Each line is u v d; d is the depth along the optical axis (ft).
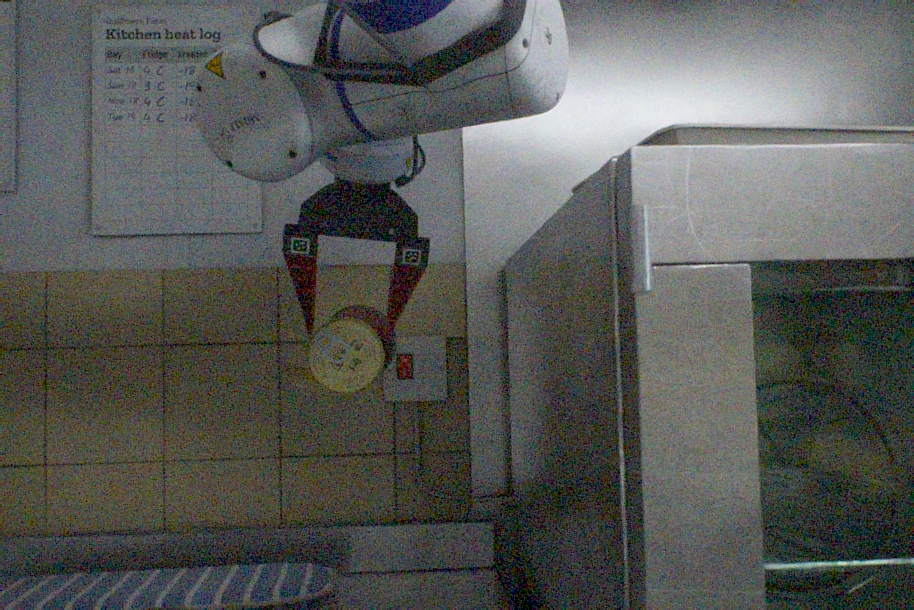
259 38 1.996
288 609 3.069
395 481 3.814
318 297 3.842
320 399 3.815
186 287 3.809
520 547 3.455
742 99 4.013
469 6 1.722
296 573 3.323
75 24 3.858
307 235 2.864
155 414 3.768
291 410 3.805
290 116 1.956
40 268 3.785
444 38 1.748
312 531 3.727
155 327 3.791
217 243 3.838
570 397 2.300
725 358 1.667
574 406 2.247
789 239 1.689
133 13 3.852
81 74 3.846
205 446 3.773
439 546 3.756
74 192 3.813
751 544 1.649
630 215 1.648
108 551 3.671
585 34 3.986
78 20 3.860
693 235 1.678
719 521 1.648
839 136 2.444
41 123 3.822
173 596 3.035
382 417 3.827
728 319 1.672
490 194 3.914
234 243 3.842
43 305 3.767
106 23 3.842
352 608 3.212
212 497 3.762
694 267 1.674
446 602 3.257
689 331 1.666
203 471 3.766
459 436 3.843
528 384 3.113
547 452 2.712
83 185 3.817
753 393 1.667
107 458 3.745
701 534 1.644
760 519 1.655
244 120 2.007
